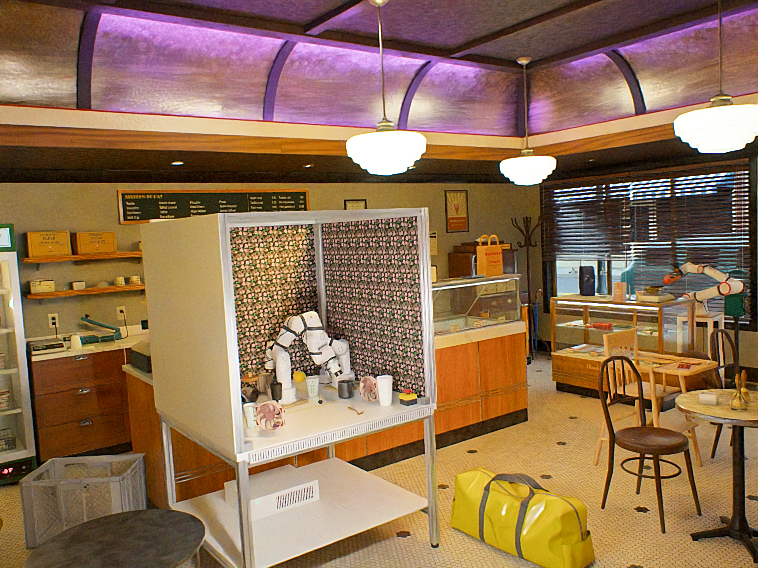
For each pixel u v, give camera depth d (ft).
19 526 13.412
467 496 11.761
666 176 23.872
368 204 23.748
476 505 11.581
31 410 15.773
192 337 10.189
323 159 18.263
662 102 17.814
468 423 17.321
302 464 14.351
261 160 17.728
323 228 13.939
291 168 20.239
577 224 26.571
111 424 17.383
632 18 14.979
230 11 13.128
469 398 17.311
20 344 15.584
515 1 13.422
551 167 17.832
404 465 15.734
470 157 20.171
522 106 21.017
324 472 13.442
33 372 16.214
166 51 14.113
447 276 26.157
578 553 10.433
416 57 16.623
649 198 24.044
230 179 20.434
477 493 11.669
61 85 13.462
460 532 12.129
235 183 20.676
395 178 24.207
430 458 11.426
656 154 21.929
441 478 14.794
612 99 18.890
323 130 17.056
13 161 15.334
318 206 22.505
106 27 13.054
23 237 17.211
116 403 17.441
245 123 15.759
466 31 15.306
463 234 26.596
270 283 13.469
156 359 11.814
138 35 13.514
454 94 19.379
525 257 28.863
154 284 11.508
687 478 14.066
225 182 20.413
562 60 17.710
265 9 13.119
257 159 17.454
